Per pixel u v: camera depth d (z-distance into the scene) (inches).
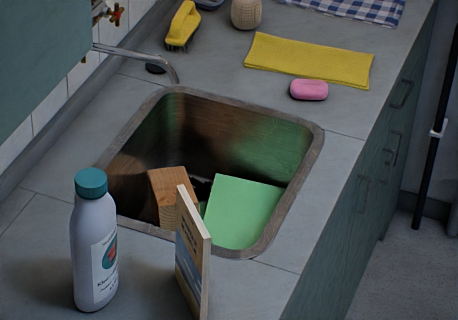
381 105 94.22
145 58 81.76
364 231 111.26
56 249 78.19
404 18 105.96
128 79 95.51
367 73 97.62
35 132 84.97
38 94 55.09
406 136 124.63
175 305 74.41
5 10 49.36
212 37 101.59
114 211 70.47
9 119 52.79
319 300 93.61
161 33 101.72
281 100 94.10
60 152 86.99
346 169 87.01
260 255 78.70
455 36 115.29
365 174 99.31
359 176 94.24
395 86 98.47
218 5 104.70
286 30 103.18
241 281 76.53
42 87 55.31
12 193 82.79
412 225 133.99
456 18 117.71
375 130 97.37
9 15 49.85
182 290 75.40
